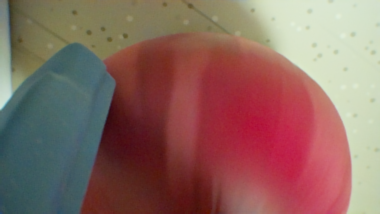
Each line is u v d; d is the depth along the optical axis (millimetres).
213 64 98
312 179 98
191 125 92
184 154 92
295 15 141
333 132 104
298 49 146
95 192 97
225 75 97
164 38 108
